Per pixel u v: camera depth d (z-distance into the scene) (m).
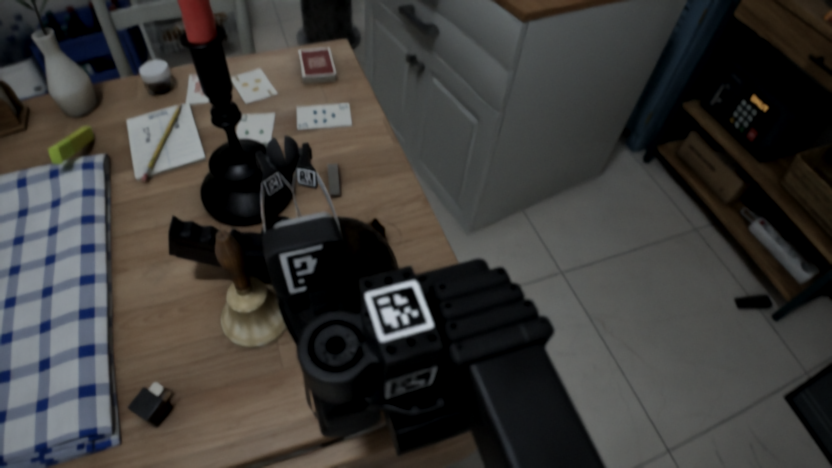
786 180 1.336
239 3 1.156
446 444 0.593
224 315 0.528
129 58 1.893
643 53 1.298
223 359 0.508
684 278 1.516
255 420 0.471
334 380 0.246
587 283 1.484
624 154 1.873
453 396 0.293
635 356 1.338
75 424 0.431
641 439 1.191
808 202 1.281
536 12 0.964
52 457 0.420
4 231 0.576
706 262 1.562
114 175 0.663
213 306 0.546
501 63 1.080
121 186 0.651
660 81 1.622
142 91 0.785
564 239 1.588
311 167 0.449
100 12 1.060
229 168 0.586
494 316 0.250
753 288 1.505
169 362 0.501
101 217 0.599
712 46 1.414
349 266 0.389
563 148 1.473
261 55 0.864
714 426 1.216
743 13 1.276
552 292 1.457
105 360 0.485
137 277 0.563
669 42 1.543
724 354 1.351
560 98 1.254
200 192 0.633
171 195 0.646
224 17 2.103
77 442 0.427
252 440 0.458
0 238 0.569
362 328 0.256
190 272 0.572
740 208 1.583
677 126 1.840
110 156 0.686
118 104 0.762
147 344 0.512
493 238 1.573
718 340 1.380
